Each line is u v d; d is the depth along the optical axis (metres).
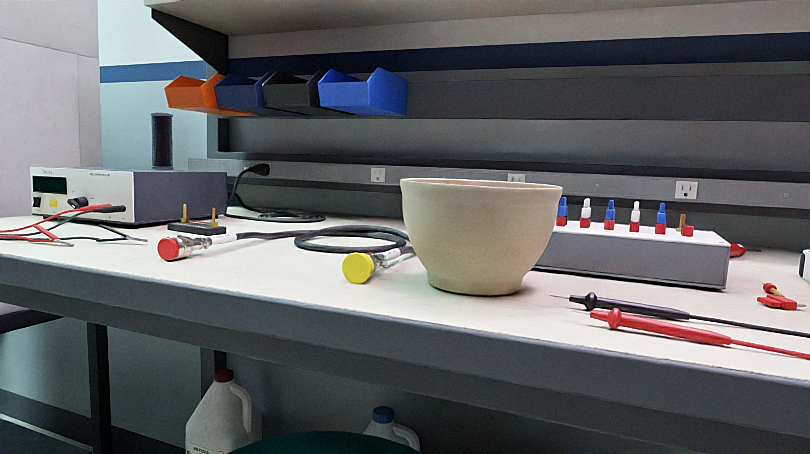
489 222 0.452
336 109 1.038
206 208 1.010
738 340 0.370
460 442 1.222
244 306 0.475
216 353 1.401
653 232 0.631
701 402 0.339
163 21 1.141
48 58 1.177
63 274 0.567
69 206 0.890
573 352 0.367
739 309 0.483
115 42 1.510
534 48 1.069
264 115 1.249
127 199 0.844
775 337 0.400
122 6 1.486
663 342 0.379
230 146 1.389
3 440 1.430
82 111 1.265
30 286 0.592
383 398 1.289
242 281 0.518
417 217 0.485
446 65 1.143
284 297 0.464
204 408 1.245
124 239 0.702
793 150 0.918
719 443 0.377
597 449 1.103
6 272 0.607
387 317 0.422
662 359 0.348
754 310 0.482
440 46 1.144
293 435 0.725
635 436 0.400
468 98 1.058
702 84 0.898
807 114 0.845
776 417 0.323
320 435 0.730
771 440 0.364
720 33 0.942
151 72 1.469
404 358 0.418
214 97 1.112
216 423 1.221
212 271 0.558
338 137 1.262
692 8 0.955
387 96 1.014
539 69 1.070
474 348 0.395
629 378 0.354
